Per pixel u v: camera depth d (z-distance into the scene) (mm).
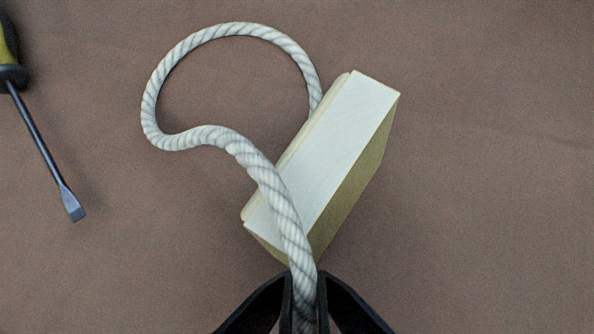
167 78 288
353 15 294
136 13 311
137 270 242
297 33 292
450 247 232
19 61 304
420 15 289
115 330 231
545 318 215
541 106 257
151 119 253
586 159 243
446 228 236
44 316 237
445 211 239
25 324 236
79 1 320
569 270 222
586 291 218
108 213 256
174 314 232
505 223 234
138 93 286
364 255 234
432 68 273
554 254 226
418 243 234
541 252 227
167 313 232
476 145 252
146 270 242
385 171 251
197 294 234
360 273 231
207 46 295
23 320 237
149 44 300
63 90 292
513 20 281
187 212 252
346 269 232
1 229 258
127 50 300
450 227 236
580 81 261
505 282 223
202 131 182
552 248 227
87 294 240
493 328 216
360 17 293
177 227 249
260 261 238
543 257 226
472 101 262
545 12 281
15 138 281
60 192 242
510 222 234
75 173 268
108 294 239
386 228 239
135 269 242
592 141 247
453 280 226
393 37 284
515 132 253
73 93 290
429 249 232
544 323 214
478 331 216
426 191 244
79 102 287
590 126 250
